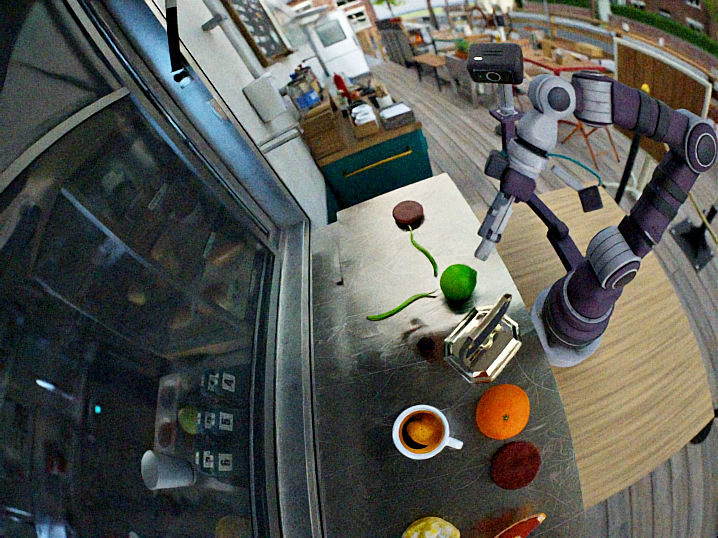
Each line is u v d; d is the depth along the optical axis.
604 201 0.481
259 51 0.657
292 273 0.468
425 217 0.499
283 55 0.980
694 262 0.595
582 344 0.297
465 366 0.304
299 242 0.512
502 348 0.294
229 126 0.361
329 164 0.993
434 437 0.245
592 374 0.320
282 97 0.573
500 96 0.357
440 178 0.548
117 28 0.156
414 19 4.550
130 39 0.186
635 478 0.144
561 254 0.377
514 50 0.238
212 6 0.330
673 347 0.222
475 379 0.293
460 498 0.213
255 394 0.318
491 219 0.294
